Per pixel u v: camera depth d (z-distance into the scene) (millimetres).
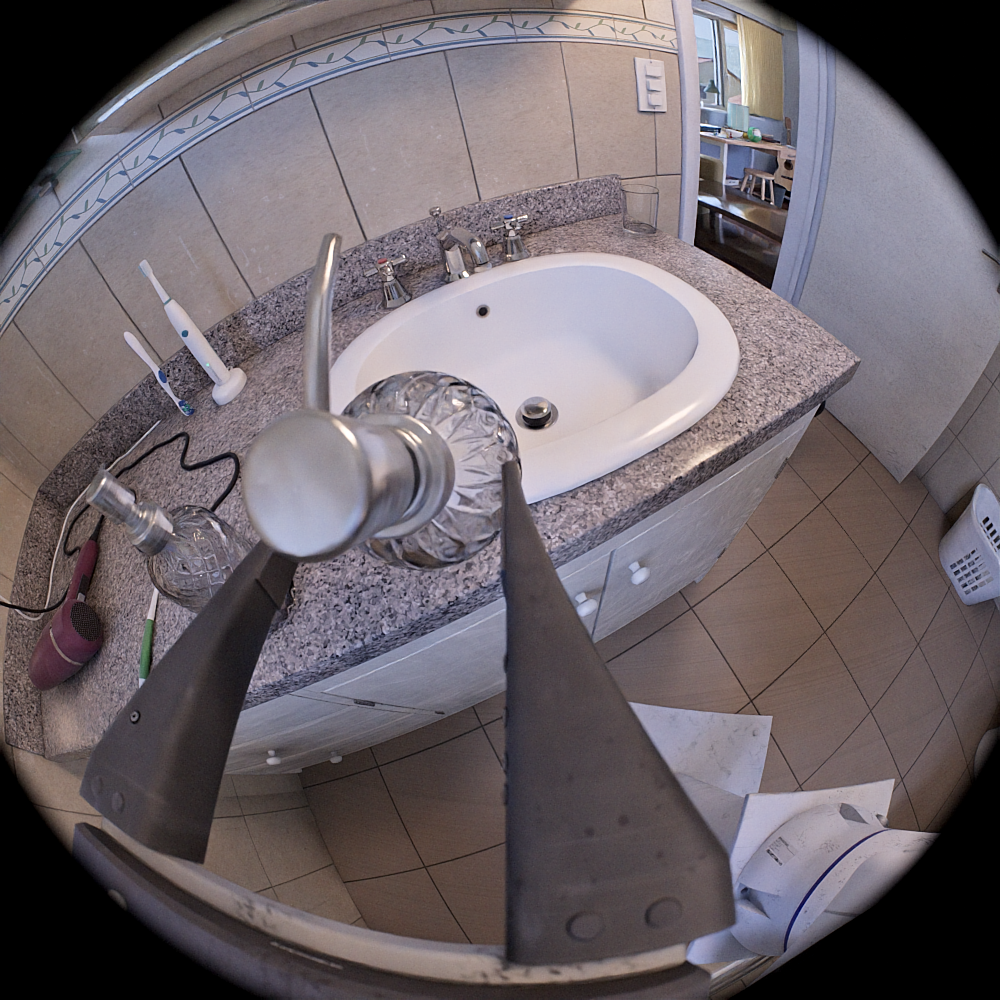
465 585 292
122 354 429
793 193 881
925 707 597
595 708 55
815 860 152
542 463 326
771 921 130
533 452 334
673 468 314
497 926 602
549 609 74
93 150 165
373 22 237
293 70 257
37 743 204
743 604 987
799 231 972
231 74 215
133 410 491
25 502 389
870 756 609
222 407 498
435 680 540
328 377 61
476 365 592
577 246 564
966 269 386
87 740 234
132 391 469
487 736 934
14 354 265
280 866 567
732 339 376
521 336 591
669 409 335
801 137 671
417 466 93
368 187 461
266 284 502
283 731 474
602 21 299
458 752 917
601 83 415
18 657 251
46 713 250
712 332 385
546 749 51
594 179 564
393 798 858
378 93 343
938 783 407
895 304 736
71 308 312
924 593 797
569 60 368
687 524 507
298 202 429
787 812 239
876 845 108
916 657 703
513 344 596
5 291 186
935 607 752
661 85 423
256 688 268
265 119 302
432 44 298
